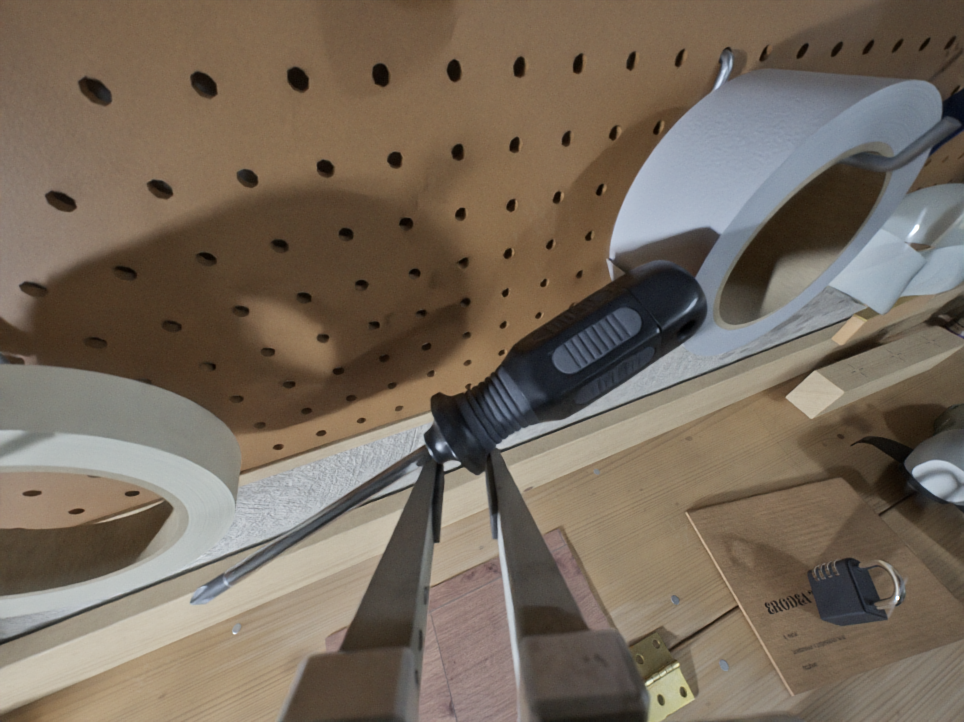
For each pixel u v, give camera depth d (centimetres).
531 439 40.7
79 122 9.2
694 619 36.4
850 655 34.1
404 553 8.3
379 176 12.9
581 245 19.3
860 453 49.7
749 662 34.0
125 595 30.1
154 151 10.2
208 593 11.7
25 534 13.8
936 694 32.5
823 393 51.2
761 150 11.2
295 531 11.8
